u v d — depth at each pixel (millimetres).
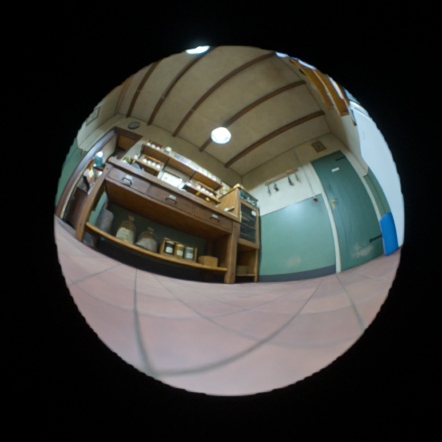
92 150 615
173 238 1628
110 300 89
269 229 2128
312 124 1424
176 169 1926
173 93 1034
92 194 468
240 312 259
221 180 2674
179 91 1026
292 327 124
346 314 71
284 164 2300
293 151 2156
